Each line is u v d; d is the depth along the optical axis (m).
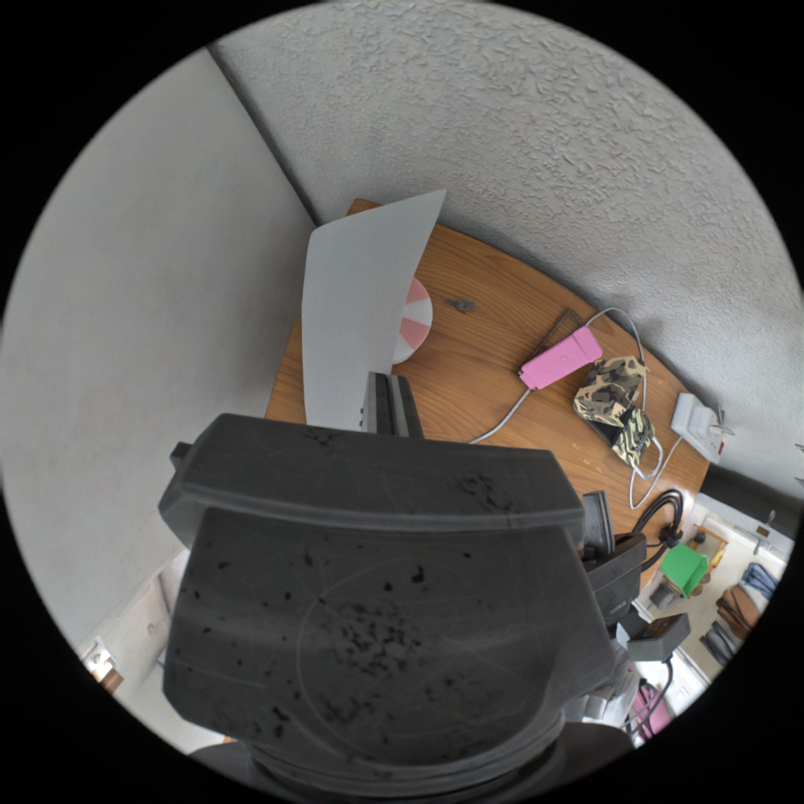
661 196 0.094
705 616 0.780
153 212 0.108
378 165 0.216
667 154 0.058
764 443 0.215
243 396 0.404
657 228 0.126
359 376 0.163
